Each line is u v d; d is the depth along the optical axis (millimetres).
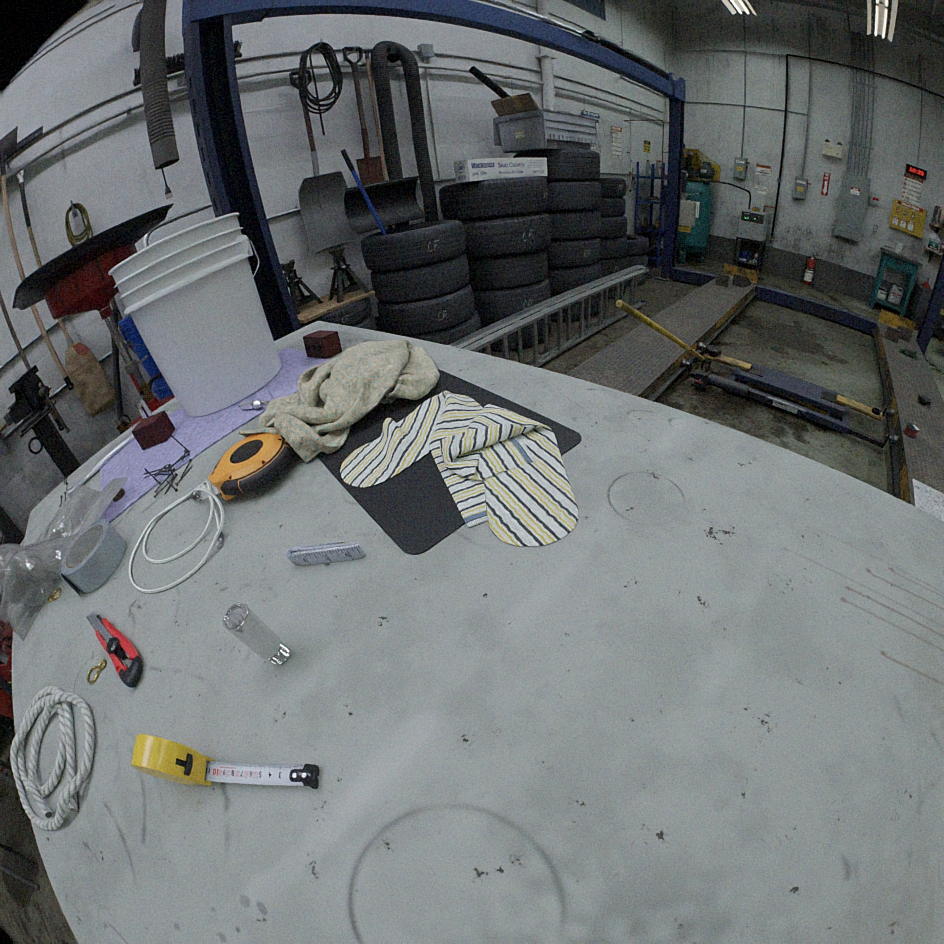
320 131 1603
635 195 4525
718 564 364
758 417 2162
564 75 2624
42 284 489
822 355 2850
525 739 266
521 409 579
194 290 525
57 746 211
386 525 427
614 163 3869
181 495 504
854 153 3157
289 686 297
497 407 566
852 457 1866
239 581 381
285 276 1765
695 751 248
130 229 665
